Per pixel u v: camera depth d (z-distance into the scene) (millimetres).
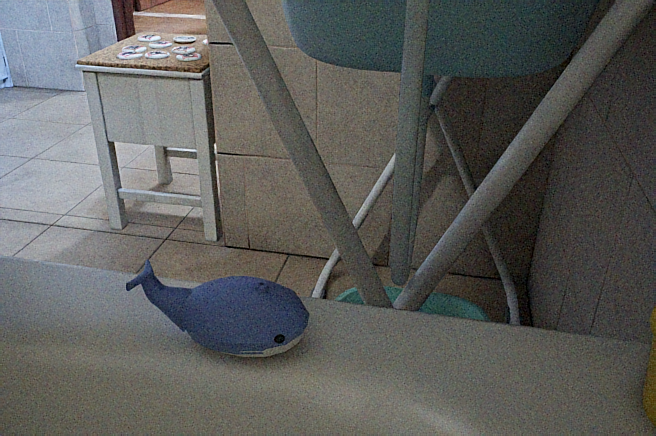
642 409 326
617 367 355
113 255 1496
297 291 1370
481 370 352
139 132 1459
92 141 2159
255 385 357
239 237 1517
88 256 1491
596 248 844
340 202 497
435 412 329
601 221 833
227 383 360
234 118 1367
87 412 372
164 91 1394
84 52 2644
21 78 2713
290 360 361
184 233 1594
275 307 342
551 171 1248
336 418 345
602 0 966
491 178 482
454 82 1227
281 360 361
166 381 366
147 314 395
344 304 406
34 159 2013
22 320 389
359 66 533
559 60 529
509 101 1221
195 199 1520
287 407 352
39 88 2712
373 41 505
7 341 378
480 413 324
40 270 439
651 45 703
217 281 357
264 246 1513
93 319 390
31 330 383
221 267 1453
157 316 393
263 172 1416
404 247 475
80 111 2442
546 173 1275
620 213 752
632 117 745
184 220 1656
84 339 379
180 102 1399
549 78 1185
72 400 374
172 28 3871
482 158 1289
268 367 360
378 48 509
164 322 388
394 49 507
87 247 1528
